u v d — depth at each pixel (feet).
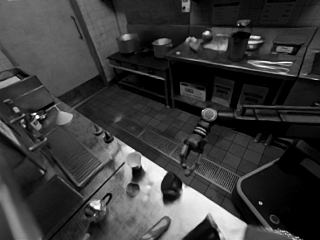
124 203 1.985
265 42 4.953
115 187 2.161
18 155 1.429
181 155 1.963
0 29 5.718
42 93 3.828
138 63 6.831
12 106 3.468
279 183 3.544
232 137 5.669
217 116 2.104
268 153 5.004
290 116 1.816
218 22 5.534
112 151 2.643
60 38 7.218
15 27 5.987
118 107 8.070
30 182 1.598
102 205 1.817
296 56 4.062
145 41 8.112
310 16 4.131
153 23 7.264
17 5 5.840
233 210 3.981
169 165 5.197
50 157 2.737
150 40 7.861
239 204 3.688
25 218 0.473
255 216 3.230
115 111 7.851
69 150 2.703
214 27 5.557
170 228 1.716
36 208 1.632
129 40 7.212
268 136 5.480
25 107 3.658
